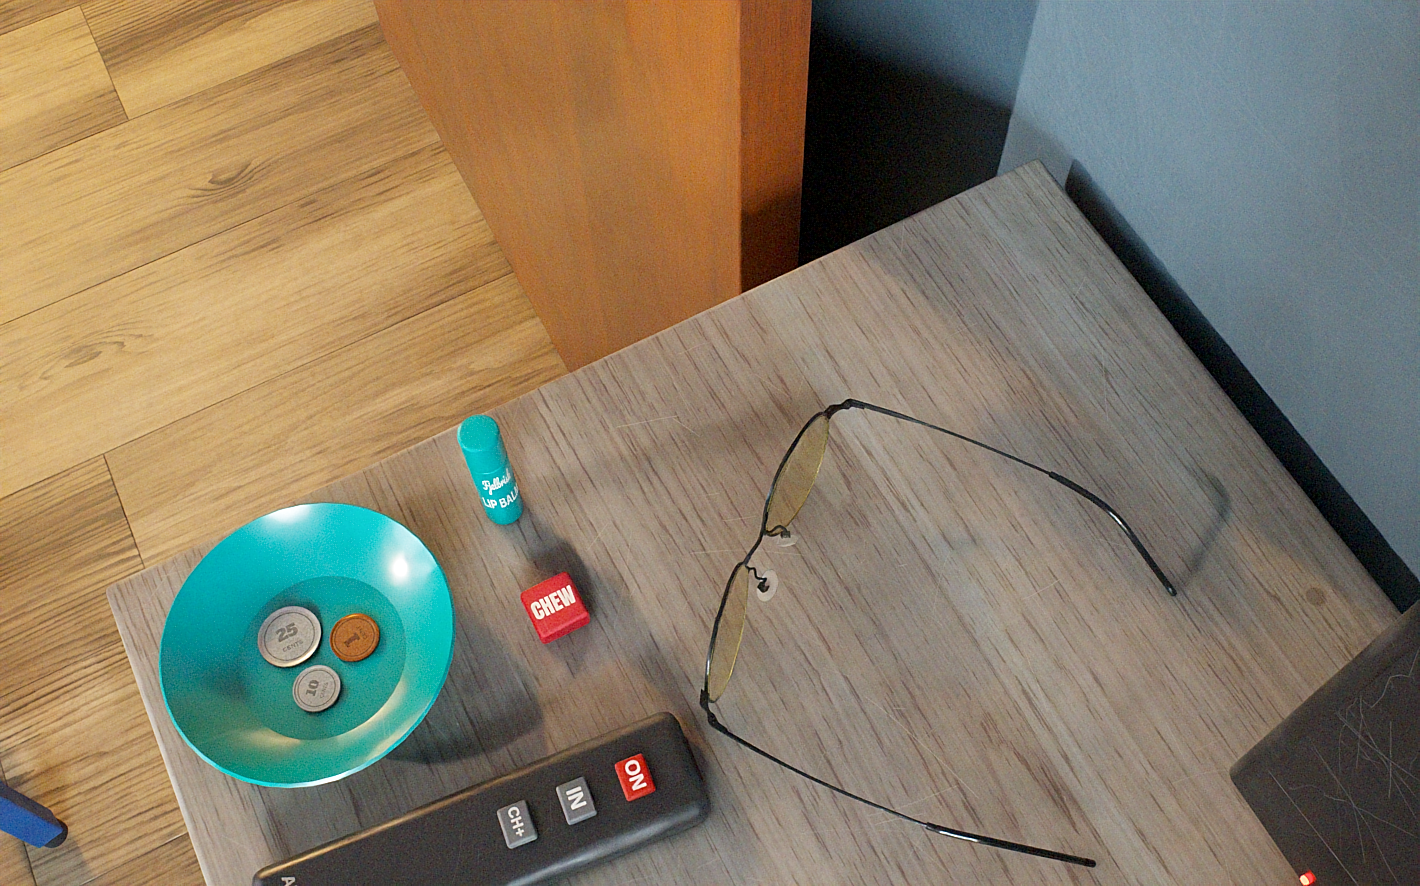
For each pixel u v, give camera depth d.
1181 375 0.604
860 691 0.547
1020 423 0.596
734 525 0.580
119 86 1.716
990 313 0.621
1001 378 0.606
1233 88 0.543
